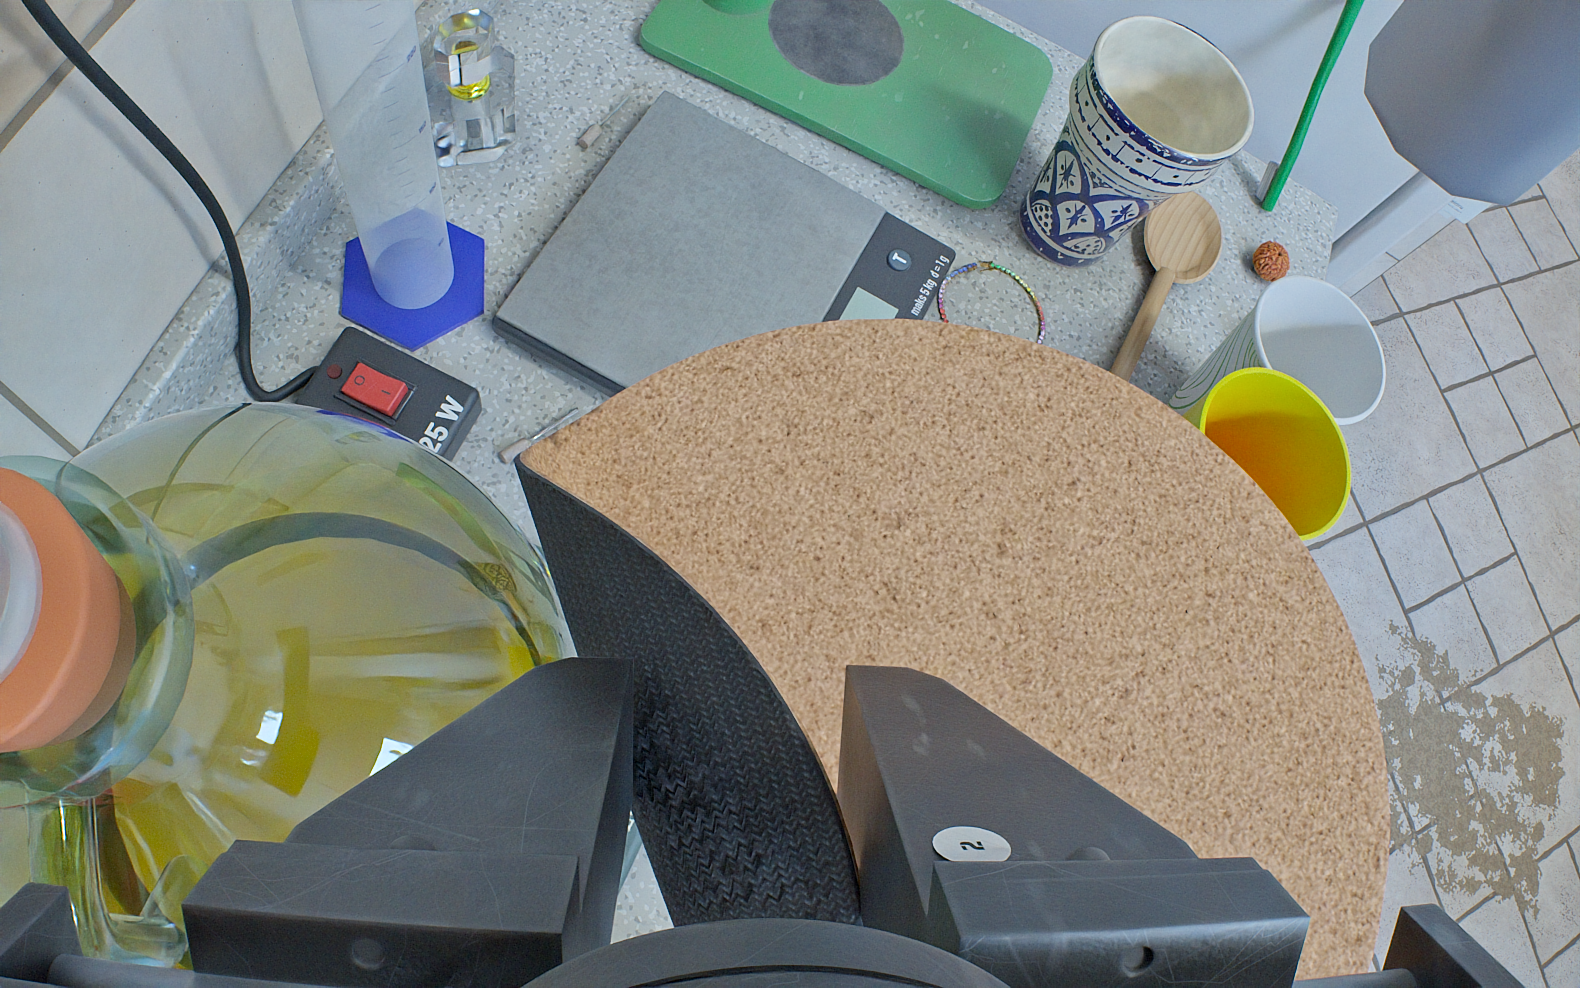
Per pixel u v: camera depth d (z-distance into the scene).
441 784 0.123
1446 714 1.529
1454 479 1.669
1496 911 1.443
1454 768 1.500
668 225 0.529
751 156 0.552
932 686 0.164
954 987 0.071
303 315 0.498
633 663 0.168
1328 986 0.097
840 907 0.145
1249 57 0.631
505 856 0.096
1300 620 0.205
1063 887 0.096
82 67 0.293
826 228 0.547
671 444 0.223
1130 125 0.469
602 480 0.220
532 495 0.190
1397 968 0.101
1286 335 0.538
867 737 0.145
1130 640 0.205
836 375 0.227
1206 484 0.216
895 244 0.558
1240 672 0.202
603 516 0.173
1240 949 0.091
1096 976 0.090
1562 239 1.940
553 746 0.135
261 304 0.491
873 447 0.221
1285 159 0.622
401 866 0.093
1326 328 0.519
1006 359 0.227
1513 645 1.595
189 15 0.354
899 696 0.159
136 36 0.332
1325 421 0.456
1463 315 1.795
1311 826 0.190
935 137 0.595
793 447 0.222
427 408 0.473
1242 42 0.624
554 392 0.514
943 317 0.570
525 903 0.089
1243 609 0.206
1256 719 0.198
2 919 0.084
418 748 0.132
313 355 0.494
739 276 0.528
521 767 0.129
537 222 0.540
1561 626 1.634
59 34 0.276
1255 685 0.201
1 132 0.292
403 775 0.124
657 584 0.166
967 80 0.614
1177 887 0.096
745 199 0.543
